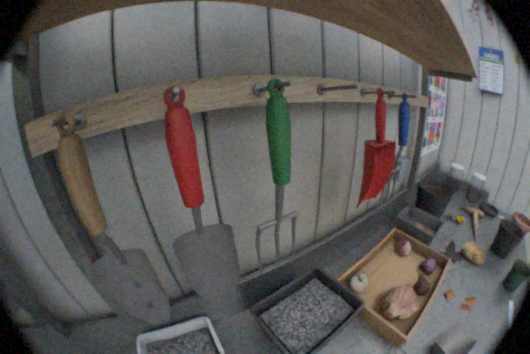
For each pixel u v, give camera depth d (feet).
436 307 1.100
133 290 0.700
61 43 0.428
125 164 0.789
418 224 2.106
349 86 0.777
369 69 1.320
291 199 1.372
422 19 0.513
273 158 0.759
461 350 0.625
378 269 1.644
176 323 1.136
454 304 1.042
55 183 0.529
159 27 0.638
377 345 0.993
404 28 0.685
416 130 2.128
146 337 0.993
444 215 2.215
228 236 0.824
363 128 1.509
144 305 0.743
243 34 0.826
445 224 2.045
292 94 0.882
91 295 0.857
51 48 0.407
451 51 0.757
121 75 0.645
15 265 0.514
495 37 1.207
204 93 0.699
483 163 2.267
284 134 0.712
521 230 1.016
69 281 0.756
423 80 1.678
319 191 1.509
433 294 1.098
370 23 0.740
